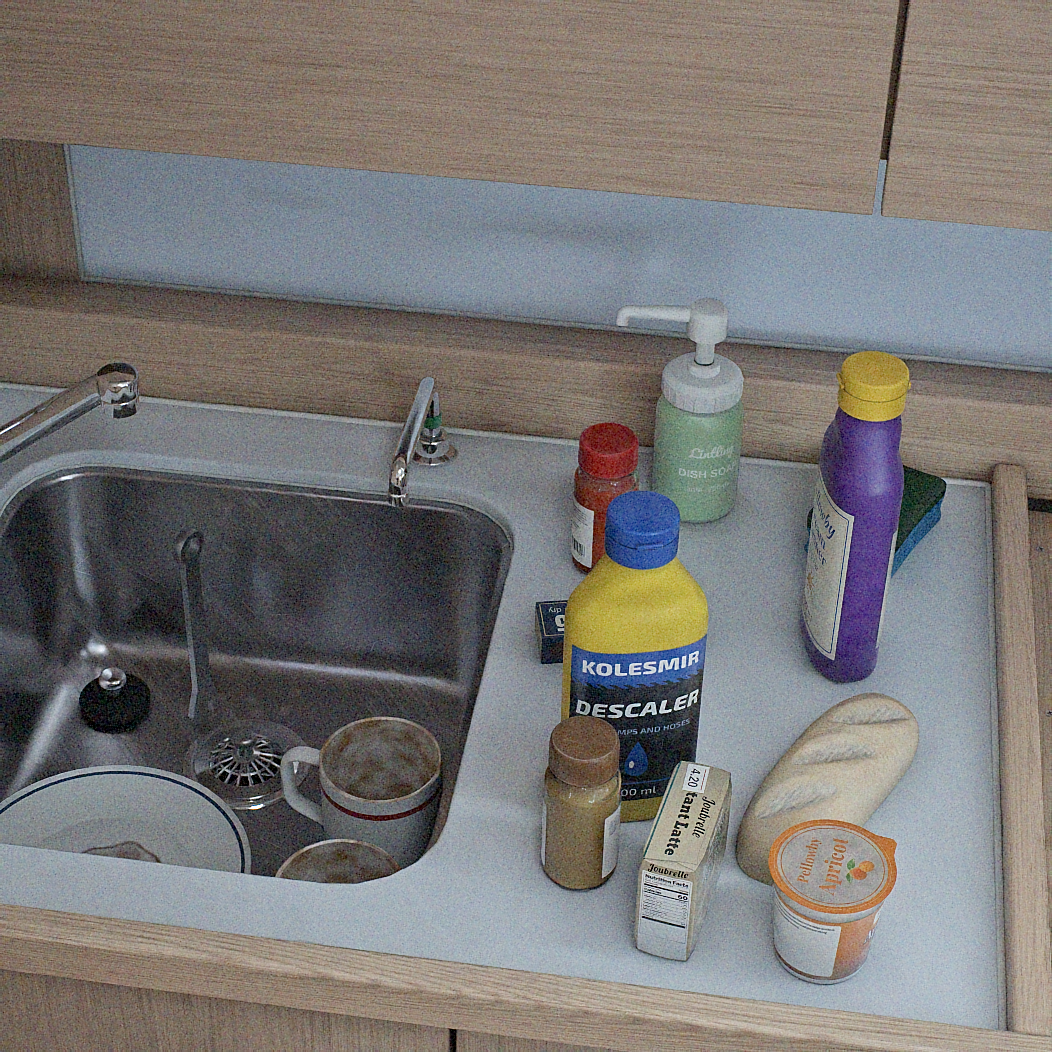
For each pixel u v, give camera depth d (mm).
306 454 1568
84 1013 1242
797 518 1519
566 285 1627
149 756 1567
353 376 1581
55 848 1488
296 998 1182
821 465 1334
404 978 1164
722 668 1395
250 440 1580
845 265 1582
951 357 1616
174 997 1221
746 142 1338
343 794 1412
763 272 1596
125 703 1596
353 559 1579
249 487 1558
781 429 1554
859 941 1171
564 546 1490
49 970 1199
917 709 1367
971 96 1297
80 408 1397
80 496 1577
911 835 1281
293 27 1335
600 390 1557
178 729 1590
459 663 1613
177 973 1184
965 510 1530
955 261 1567
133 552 1605
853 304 1601
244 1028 1228
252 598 1613
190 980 1186
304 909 1228
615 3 1295
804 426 1550
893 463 1293
